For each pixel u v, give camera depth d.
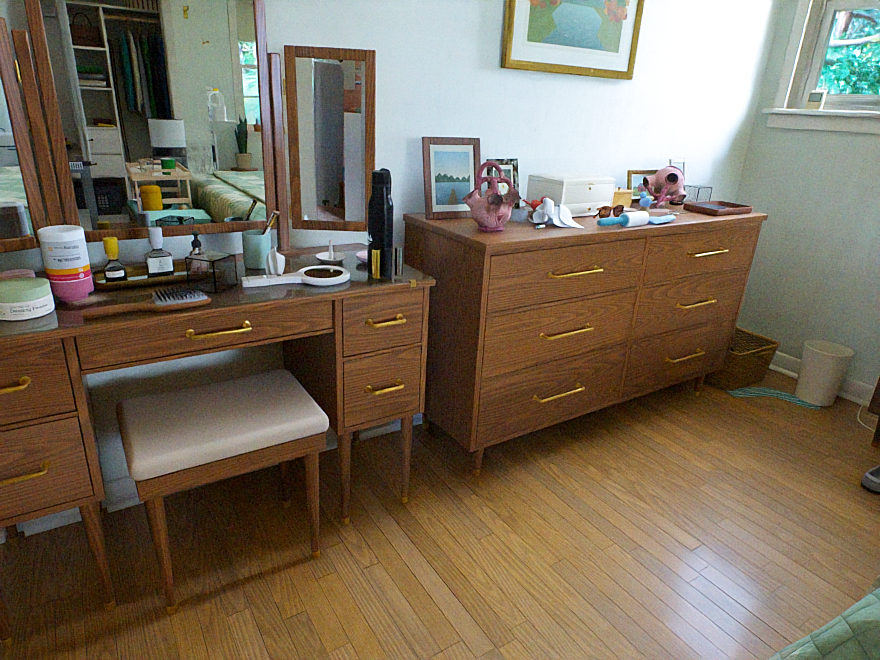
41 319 1.126
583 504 1.821
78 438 1.172
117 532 1.609
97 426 1.613
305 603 1.414
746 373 2.626
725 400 2.538
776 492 1.928
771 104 2.711
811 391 2.521
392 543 1.620
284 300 1.301
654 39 2.265
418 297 1.515
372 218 1.443
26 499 1.157
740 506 1.849
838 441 2.257
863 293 2.513
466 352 1.730
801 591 1.527
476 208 1.676
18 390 1.055
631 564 1.589
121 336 1.163
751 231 2.262
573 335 1.888
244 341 1.308
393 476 1.910
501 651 1.316
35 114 1.243
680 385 2.658
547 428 2.244
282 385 1.520
